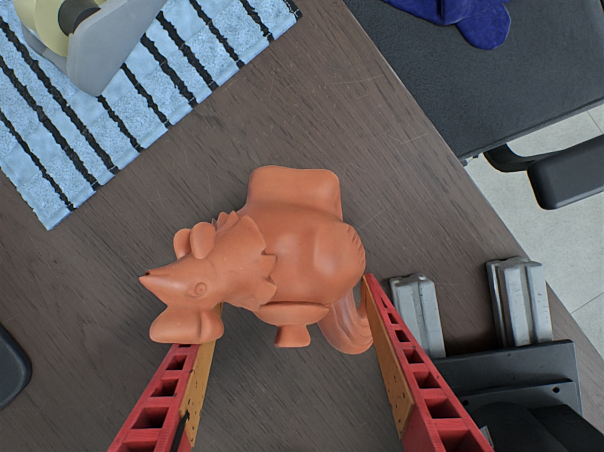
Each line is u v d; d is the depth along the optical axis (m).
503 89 0.513
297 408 0.299
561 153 0.334
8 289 0.307
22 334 0.310
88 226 0.296
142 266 0.296
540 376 0.246
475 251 0.276
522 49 0.511
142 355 0.304
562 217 0.975
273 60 0.272
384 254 0.281
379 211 0.278
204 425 0.307
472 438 0.086
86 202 0.294
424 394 0.096
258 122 0.277
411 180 0.274
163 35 0.272
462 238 0.276
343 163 0.276
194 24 0.269
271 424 0.303
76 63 0.238
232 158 0.282
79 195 0.289
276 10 0.264
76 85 0.254
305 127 0.275
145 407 0.092
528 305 0.253
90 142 0.284
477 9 0.496
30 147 0.288
